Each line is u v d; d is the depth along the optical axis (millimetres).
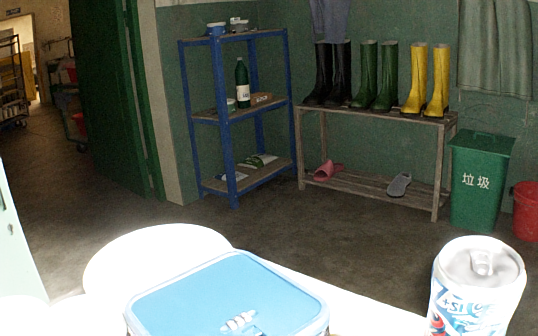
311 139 2625
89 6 2240
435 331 254
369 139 2353
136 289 412
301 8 2303
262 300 233
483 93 1817
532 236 1636
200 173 2397
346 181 2330
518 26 1484
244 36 2050
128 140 2359
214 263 273
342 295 400
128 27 2056
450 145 1718
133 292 407
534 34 1513
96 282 371
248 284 248
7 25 9193
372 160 2392
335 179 2375
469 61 1739
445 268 251
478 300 220
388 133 2259
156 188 2426
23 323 332
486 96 1812
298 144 2321
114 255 410
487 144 1692
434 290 254
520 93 1585
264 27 2526
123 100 2239
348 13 2110
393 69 1989
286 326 211
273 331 208
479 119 1882
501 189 1669
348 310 378
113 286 397
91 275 368
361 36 2137
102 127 2625
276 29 2240
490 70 1670
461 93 1897
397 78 2042
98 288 370
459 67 1801
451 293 233
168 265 440
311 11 2112
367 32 2104
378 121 2272
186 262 440
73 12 2477
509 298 217
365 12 2062
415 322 350
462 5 1668
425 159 2166
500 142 1709
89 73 2519
